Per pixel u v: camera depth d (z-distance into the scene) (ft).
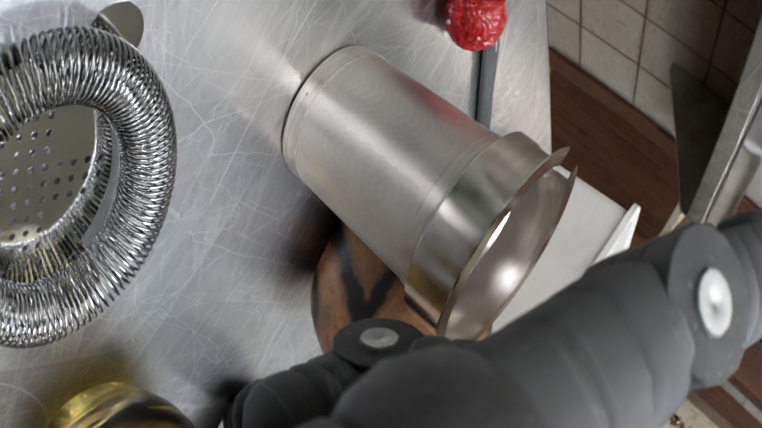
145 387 0.867
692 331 0.204
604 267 0.226
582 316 0.191
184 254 0.789
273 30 0.703
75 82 0.464
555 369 0.177
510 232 0.866
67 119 0.542
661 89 4.086
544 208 0.830
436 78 1.040
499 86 1.244
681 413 9.474
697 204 2.976
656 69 3.968
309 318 1.148
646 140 8.344
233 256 0.873
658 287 0.203
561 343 0.183
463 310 0.838
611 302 0.198
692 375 0.200
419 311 0.719
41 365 0.674
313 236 1.009
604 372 0.182
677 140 3.584
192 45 0.625
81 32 0.470
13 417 0.671
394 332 0.324
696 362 0.202
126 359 0.801
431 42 0.969
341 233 0.969
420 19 0.913
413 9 0.886
